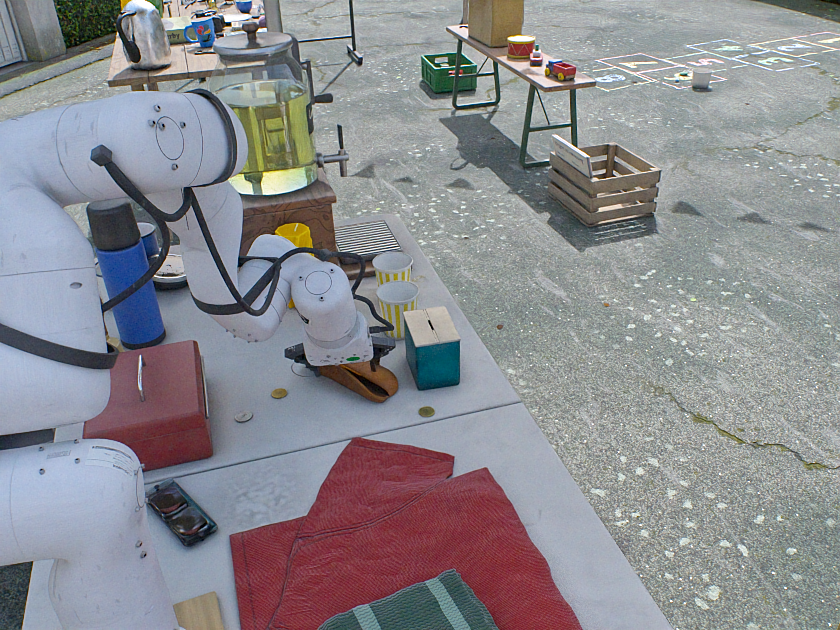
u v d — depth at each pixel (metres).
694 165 3.956
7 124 0.653
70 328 0.613
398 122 4.717
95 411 0.638
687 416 2.270
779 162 3.953
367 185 3.872
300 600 0.876
